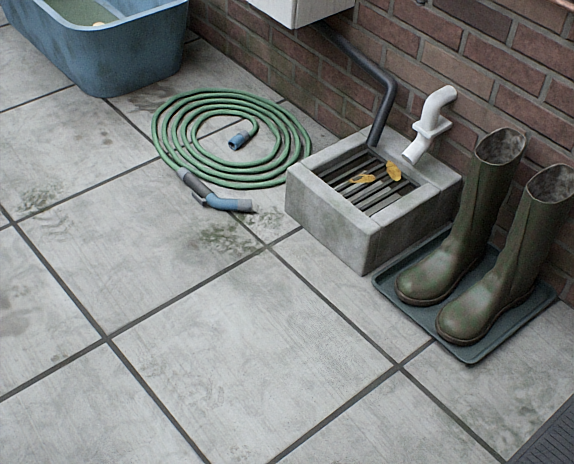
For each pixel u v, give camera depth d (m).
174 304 1.678
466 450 1.455
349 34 1.913
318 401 1.516
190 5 2.473
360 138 1.903
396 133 1.926
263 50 2.254
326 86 2.089
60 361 1.554
